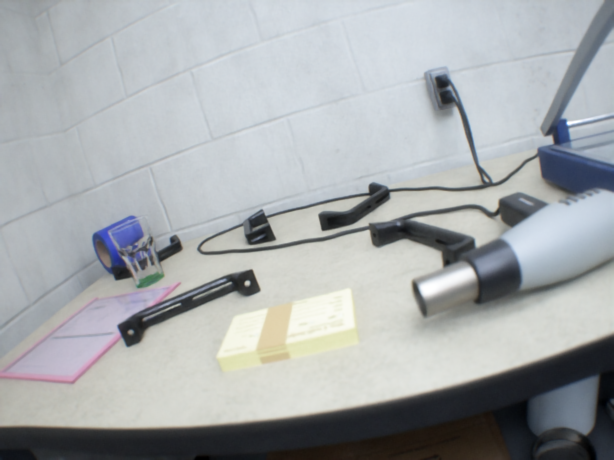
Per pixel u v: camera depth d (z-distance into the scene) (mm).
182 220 1100
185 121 1012
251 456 1083
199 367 413
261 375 367
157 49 956
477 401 276
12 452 496
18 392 453
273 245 753
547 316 303
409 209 734
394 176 998
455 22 854
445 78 815
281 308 454
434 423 286
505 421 900
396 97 935
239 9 904
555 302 316
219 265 762
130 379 423
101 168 1079
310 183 1028
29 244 849
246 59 945
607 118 565
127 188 1090
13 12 869
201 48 946
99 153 1066
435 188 808
